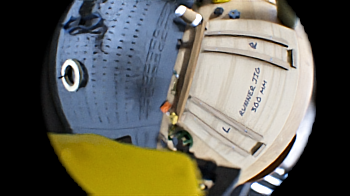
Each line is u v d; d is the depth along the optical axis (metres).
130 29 0.215
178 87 0.369
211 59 0.221
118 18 0.166
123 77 0.274
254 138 0.104
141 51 0.279
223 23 0.174
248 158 0.101
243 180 0.079
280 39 0.050
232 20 0.149
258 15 0.085
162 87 0.401
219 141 0.183
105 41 0.178
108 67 0.223
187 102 0.296
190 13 0.218
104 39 0.172
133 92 0.322
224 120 0.174
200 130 0.241
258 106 0.118
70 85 0.105
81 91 0.165
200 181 0.189
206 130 0.223
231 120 0.160
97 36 0.148
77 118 0.156
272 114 0.086
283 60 0.061
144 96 0.361
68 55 0.078
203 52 0.243
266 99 0.103
